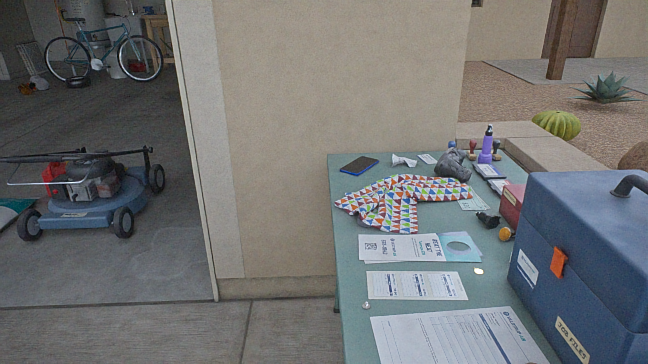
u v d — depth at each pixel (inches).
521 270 32.49
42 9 275.03
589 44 302.92
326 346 65.29
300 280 74.47
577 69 263.84
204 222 67.90
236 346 65.53
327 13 55.74
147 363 62.79
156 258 87.03
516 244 33.22
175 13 54.78
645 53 302.95
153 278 81.07
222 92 59.49
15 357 64.14
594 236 23.79
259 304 74.08
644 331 21.14
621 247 22.26
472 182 52.56
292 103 60.69
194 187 117.49
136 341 66.72
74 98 213.90
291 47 57.39
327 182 66.27
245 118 61.35
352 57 58.28
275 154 63.92
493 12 286.97
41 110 193.71
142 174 110.48
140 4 276.10
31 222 92.06
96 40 263.66
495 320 31.03
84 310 73.28
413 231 42.05
